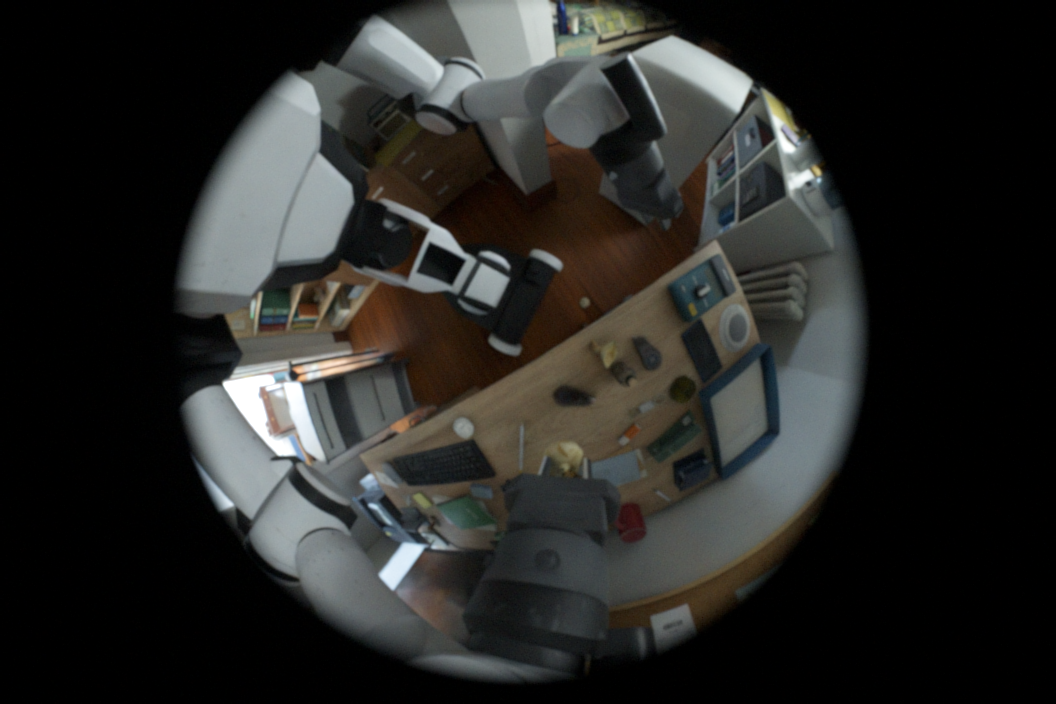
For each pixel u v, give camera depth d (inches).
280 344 36.26
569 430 17.05
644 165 6.44
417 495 22.46
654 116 3.90
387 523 28.99
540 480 6.49
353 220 8.55
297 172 3.32
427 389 55.43
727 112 6.28
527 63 10.69
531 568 2.51
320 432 24.06
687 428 13.03
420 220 13.98
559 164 42.31
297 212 4.48
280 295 32.88
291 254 5.14
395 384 47.72
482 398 18.78
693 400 14.13
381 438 55.63
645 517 15.87
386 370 45.66
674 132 13.69
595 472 16.40
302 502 3.06
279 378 74.27
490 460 19.19
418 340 54.92
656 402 15.06
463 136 26.18
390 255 13.80
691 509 12.59
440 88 5.95
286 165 2.71
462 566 13.05
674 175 20.27
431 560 14.69
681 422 14.22
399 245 14.25
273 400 67.33
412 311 54.83
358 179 6.96
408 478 21.83
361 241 10.19
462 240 49.74
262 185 2.25
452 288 18.90
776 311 16.46
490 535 20.57
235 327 21.16
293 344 40.97
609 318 15.71
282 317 34.48
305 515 2.83
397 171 25.63
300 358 41.62
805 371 10.74
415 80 4.78
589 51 19.54
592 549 3.03
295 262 5.63
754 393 11.77
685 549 8.82
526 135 22.68
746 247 22.47
